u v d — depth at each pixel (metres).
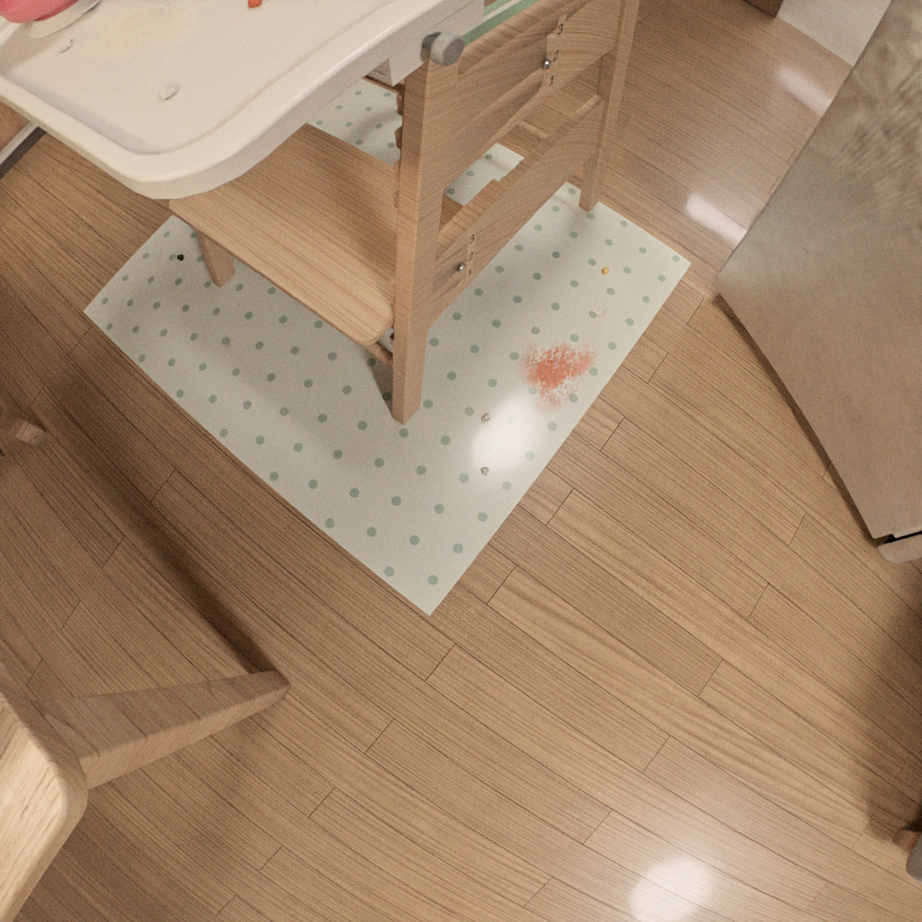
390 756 0.869
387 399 1.011
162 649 0.903
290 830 0.831
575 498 0.974
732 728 0.875
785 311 0.886
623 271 1.079
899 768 0.834
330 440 0.993
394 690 0.896
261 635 0.914
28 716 0.238
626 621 0.924
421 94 0.419
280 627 0.918
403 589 0.934
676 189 1.139
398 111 0.456
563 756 0.869
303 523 0.961
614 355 1.035
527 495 0.975
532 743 0.875
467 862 0.821
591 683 0.900
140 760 0.411
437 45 0.329
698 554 0.951
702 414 1.012
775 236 0.812
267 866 0.810
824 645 0.907
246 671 0.899
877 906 0.745
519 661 0.909
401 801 0.849
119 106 0.313
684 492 0.977
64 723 0.316
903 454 0.760
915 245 0.562
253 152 0.292
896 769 0.834
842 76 1.312
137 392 1.016
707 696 0.891
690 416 1.011
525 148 1.157
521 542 0.956
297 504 0.966
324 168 0.805
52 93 0.325
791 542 0.955
